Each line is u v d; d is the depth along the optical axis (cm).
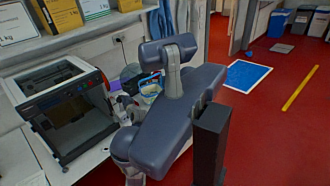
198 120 59.5
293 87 287.5
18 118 144.0
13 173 113.5
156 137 50.2
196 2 218.8
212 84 67.0
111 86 176.4
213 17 606.7
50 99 90.5
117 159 55.7
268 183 180.1
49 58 135.8
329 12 377.9
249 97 280.0
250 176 186.9
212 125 57.2
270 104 263.7
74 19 121.1
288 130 225.8
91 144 119.2
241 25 365.6
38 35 113.8
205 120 59.2
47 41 108.1
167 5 189.3
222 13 605.5
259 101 270.8
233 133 230.3
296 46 389.1
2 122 137.8
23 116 85.4
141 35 184.6
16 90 95.3
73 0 117.1
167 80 60.6
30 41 110.8
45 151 124.0
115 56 181.5
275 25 418.7
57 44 142.5
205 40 277.9
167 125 53.2
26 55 131.9
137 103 148.9
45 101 89.3
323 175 181.1
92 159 114.8
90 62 166.1
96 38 155.6
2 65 125.1
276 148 208.4
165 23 194.4
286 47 389.3
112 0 156.3
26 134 138.8
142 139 50.2
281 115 245.6
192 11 224.4
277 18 409.1
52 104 92.1
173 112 57.3
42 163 116.8
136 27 176.8
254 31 396.2
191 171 197.0
